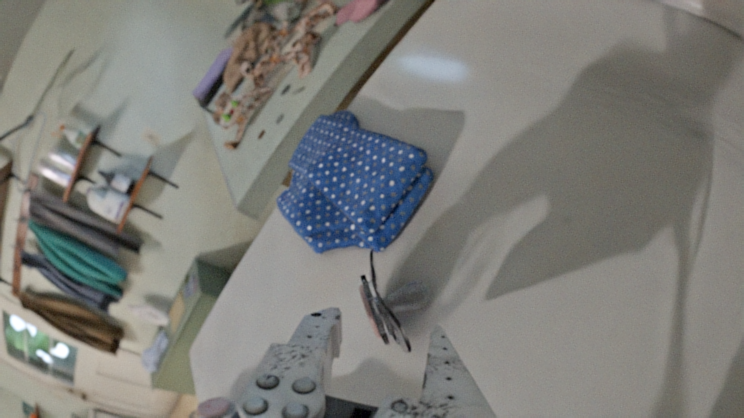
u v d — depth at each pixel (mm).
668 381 68
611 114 131
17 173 908
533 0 204
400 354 159
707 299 68
